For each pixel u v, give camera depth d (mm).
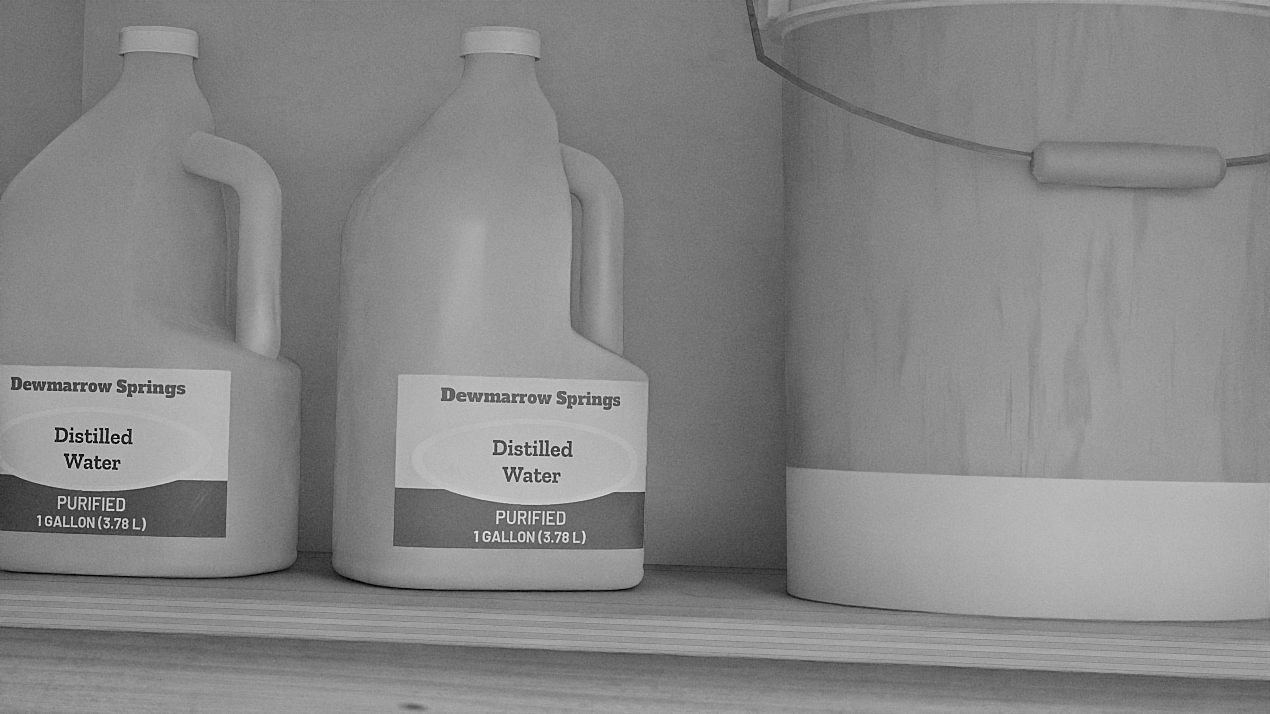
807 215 1341
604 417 1362
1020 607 1258
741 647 1212
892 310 1287
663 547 1644
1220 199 1266
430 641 1237
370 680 1308
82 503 1377
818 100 1330
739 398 1638
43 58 1655
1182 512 1262
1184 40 1257
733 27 1645
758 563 1633
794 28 1359
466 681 1299
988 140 1261
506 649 1296
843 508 1311
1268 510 1293
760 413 1635
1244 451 1279
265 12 1698
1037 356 1255
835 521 1317
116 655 1331
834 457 1318
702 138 1646
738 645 1212
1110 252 1253
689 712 1280
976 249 1264
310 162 1690
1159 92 1254
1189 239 1260
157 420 1372
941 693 1259
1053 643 1187
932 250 1274
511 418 1343
